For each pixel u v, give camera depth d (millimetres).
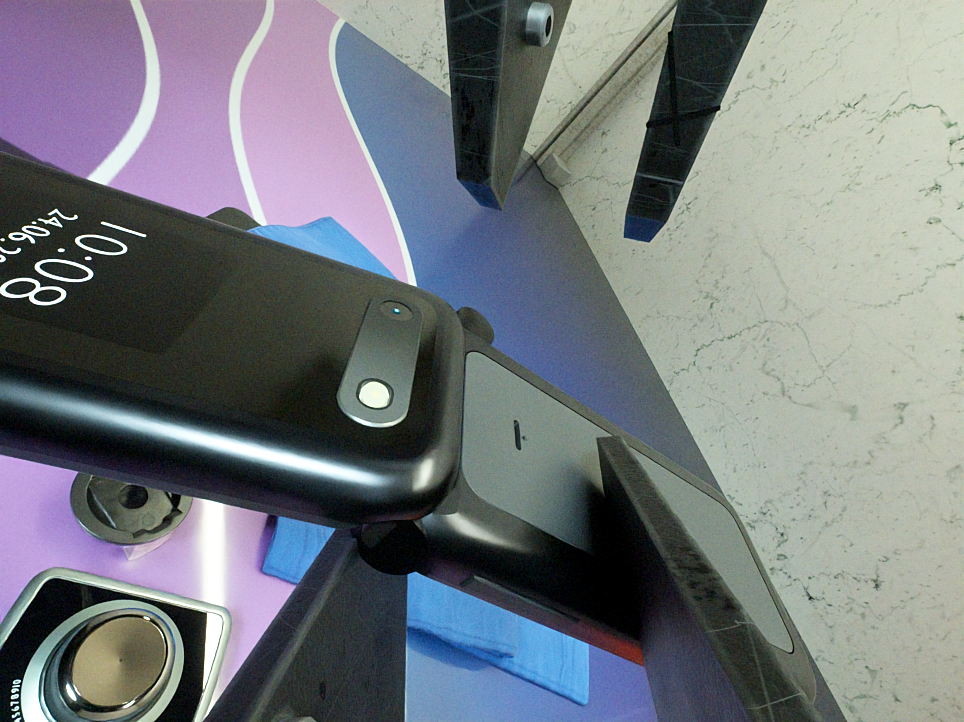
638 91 864
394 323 88
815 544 533
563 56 841
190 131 366
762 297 632
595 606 78
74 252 74
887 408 515
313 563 67
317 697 54
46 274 69
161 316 71
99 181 289
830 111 624
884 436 511
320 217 408
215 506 227
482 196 94
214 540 218
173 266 80
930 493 476
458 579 71
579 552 82
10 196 79
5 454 57
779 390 593
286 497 62
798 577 537
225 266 84
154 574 198
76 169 284
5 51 300
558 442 101
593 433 113
